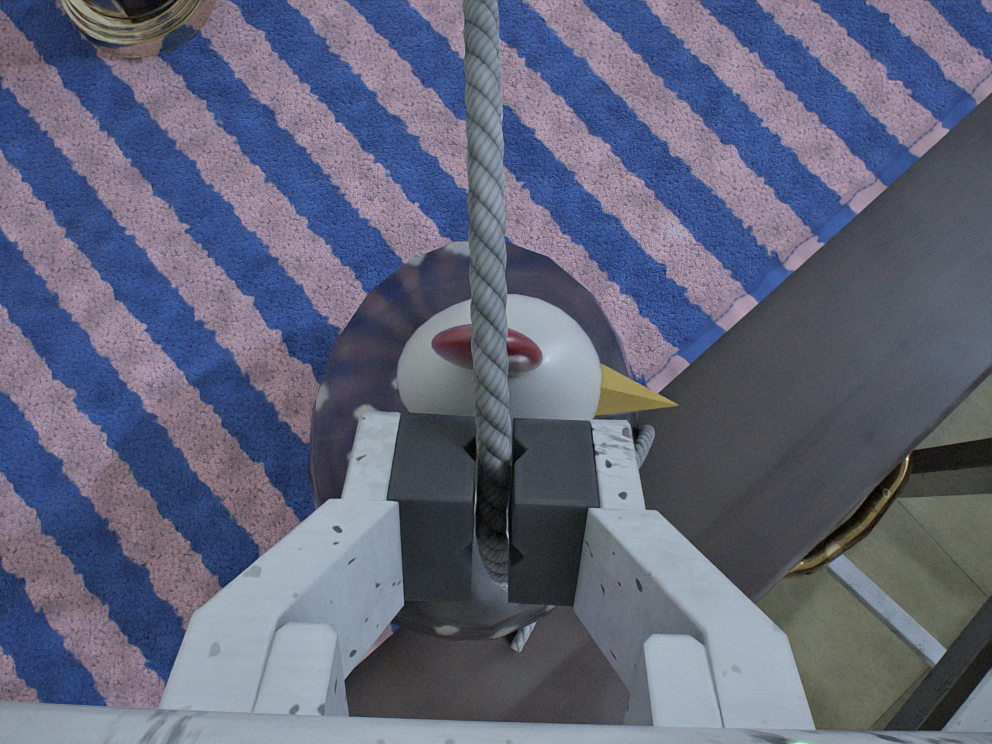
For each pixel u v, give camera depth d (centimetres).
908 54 31.3
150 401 28.6
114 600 27.4
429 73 30.8
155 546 27.7
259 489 28.1
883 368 29.6
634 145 30.4
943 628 105.6
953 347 29.7
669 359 29.1
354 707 27.3
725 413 29.2
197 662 7.1
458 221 29.8
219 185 30.0
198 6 30.2
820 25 31.4
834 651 104.9
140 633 27.2
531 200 30.0
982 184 30.8
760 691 7.1
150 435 28.4
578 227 29.9
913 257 30.3
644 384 28.9
